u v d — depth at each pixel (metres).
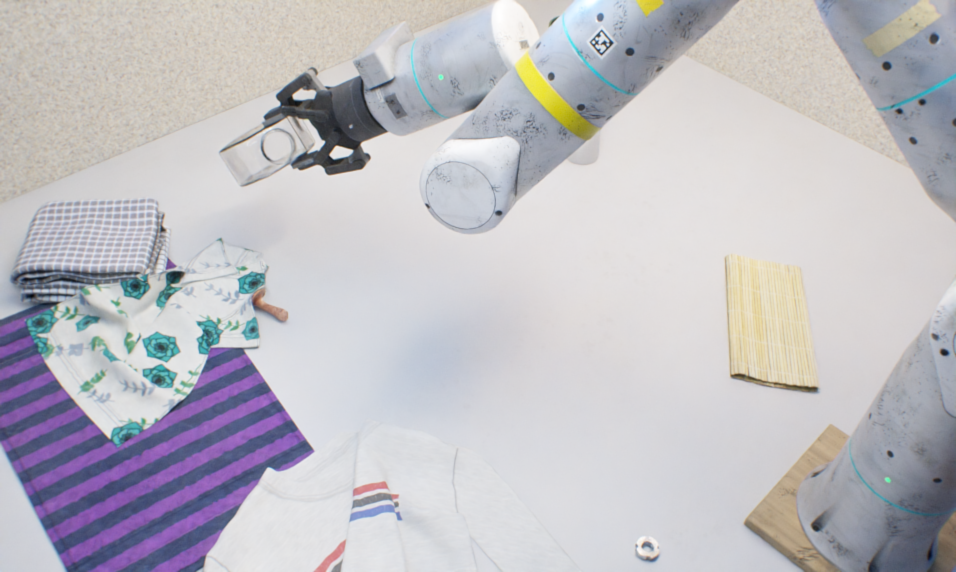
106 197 1.337
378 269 1.270
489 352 1.173
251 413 1.070
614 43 0.758
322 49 1.605
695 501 1.033
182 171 1.394
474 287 1.258
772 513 1.011
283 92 1.067
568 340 1.199
